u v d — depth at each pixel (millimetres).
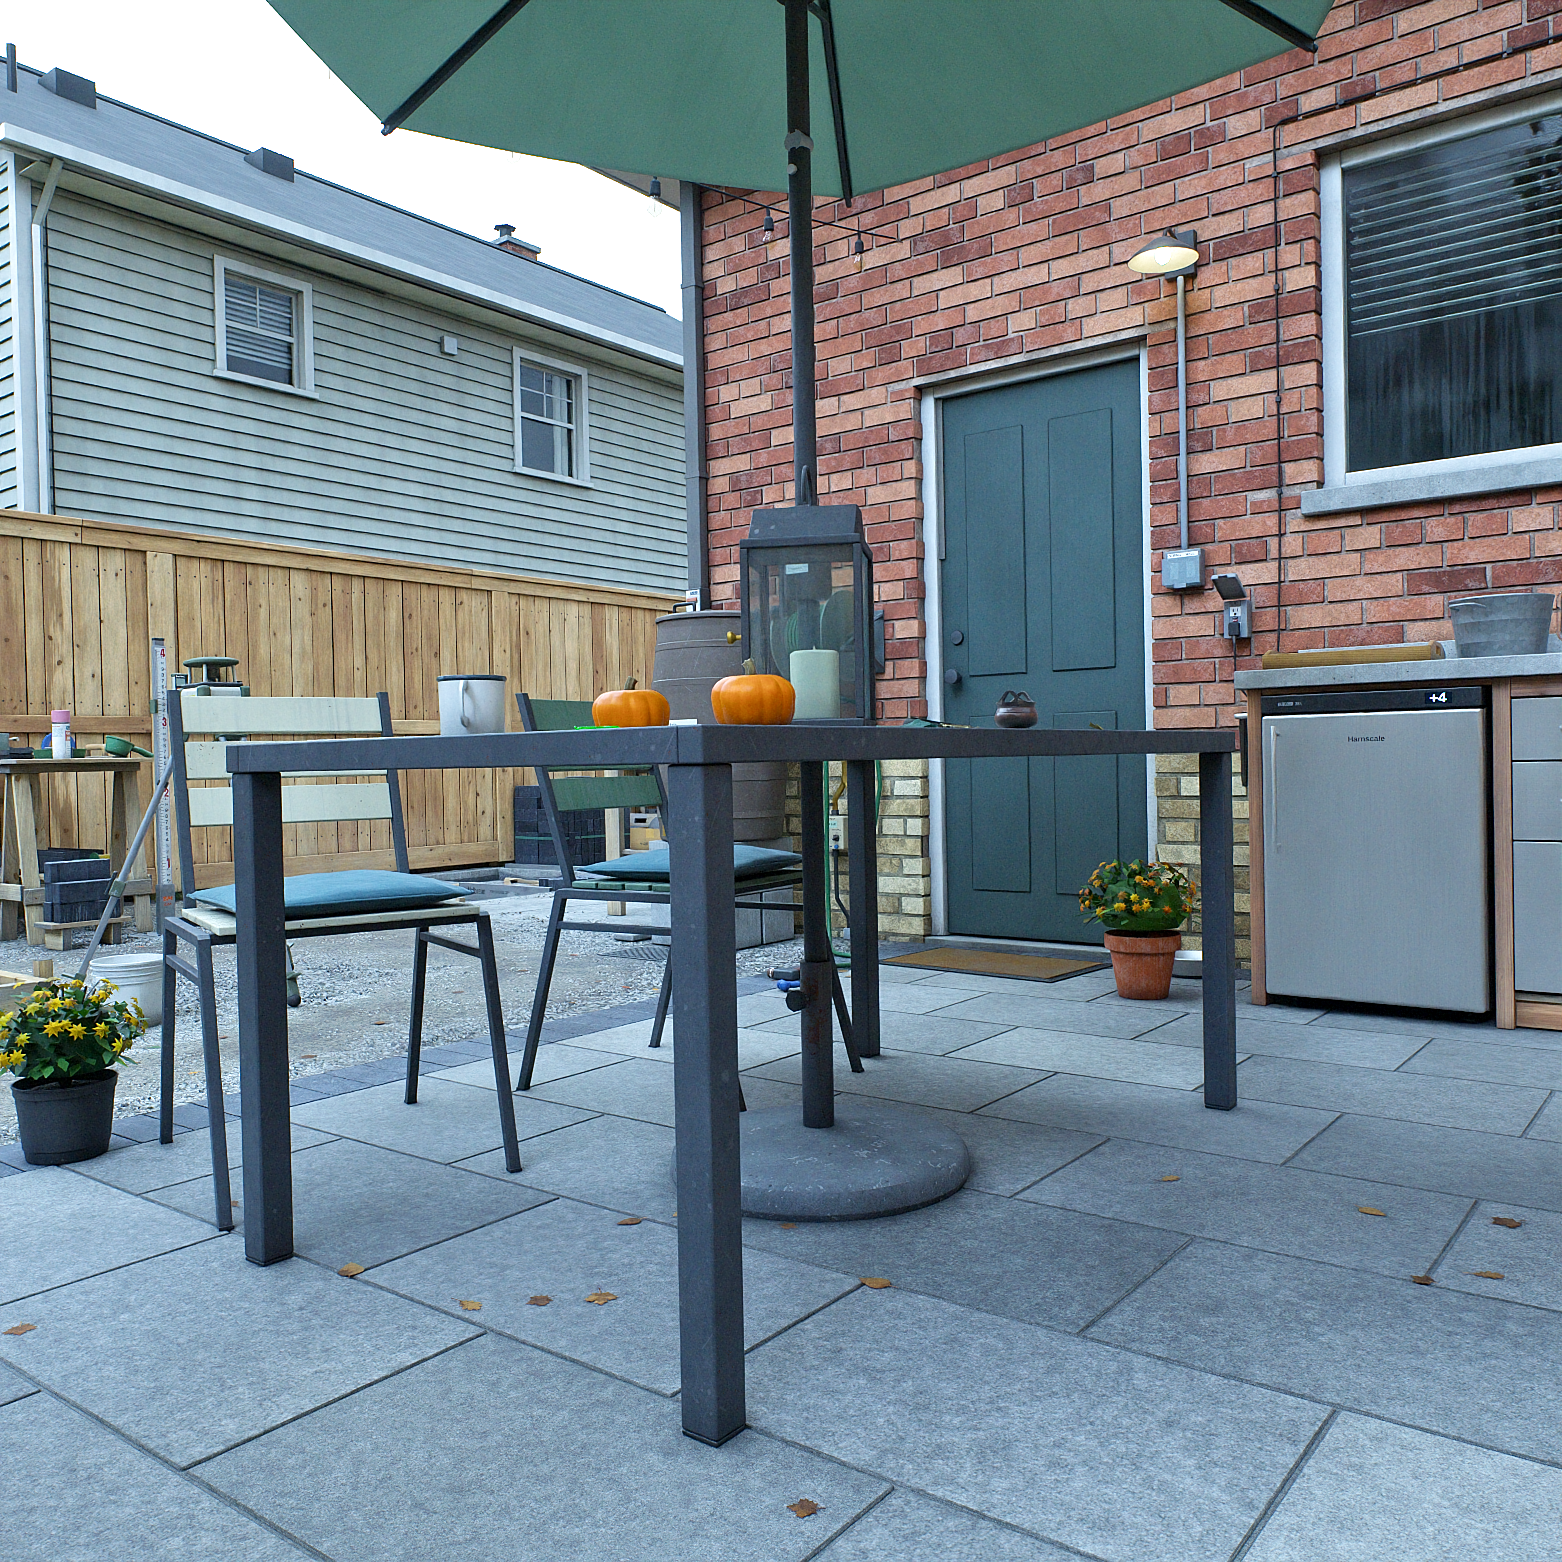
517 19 2677
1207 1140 2370
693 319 5510
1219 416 4234
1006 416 4797
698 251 5524
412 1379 1507
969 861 4937
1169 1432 1355
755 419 5397
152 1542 1199
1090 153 4479
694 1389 1356
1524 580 3718
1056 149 4563
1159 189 4335
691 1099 1349
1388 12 3898
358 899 2222
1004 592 4813
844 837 5056
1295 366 4092
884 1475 1286
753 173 3173
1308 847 3488
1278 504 4118
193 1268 1858
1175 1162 2247
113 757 5815
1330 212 4077
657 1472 1299
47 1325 1676
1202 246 4254
